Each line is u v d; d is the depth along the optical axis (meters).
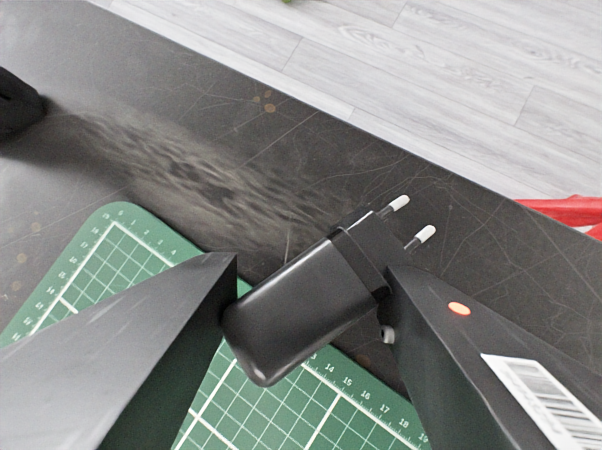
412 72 0.922
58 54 0.153
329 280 0.073
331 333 0.071
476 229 0.117
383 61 0.938
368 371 0.110
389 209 0.100
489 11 0.931
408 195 0.122
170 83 0.143
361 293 0.072
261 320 0.071
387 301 0.087
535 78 0.878
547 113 0.856
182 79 0.143
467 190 0.120
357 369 0.109
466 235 0.117
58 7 0.159
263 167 0.130
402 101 0.908
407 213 0.120
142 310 0.057
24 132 0.147
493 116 0.871
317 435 0.106
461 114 0.882
